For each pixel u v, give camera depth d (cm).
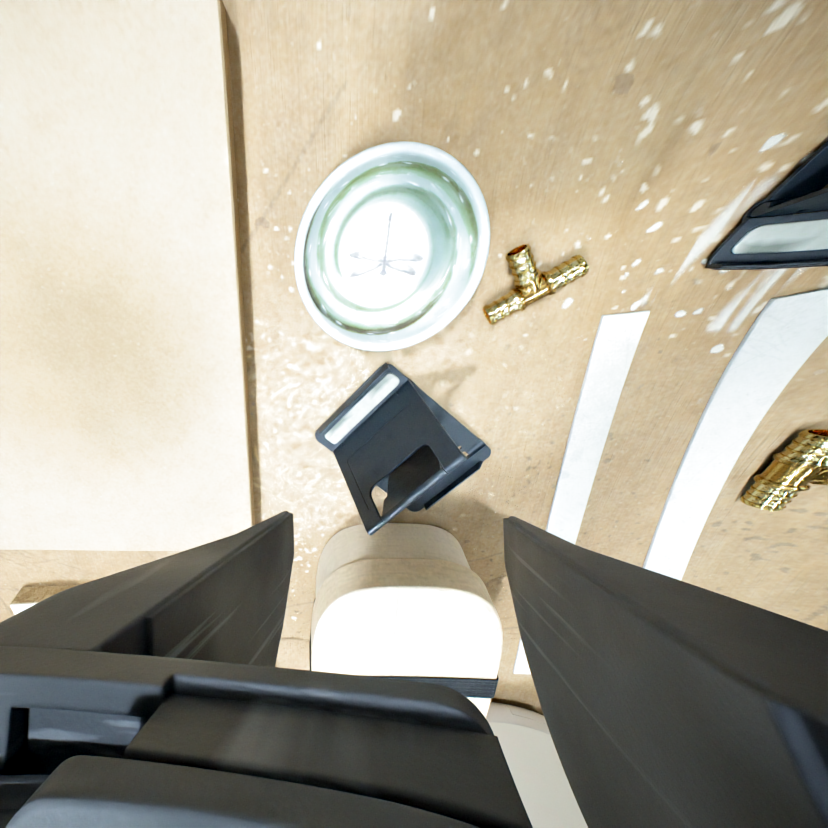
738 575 35.6
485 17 21.3
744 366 28.1
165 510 32.8
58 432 30.0
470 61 21.9
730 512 33.1
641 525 34.0
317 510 34.6
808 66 22.8
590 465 31.5
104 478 31.6
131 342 26.8
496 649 31.1
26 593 38.9
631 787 6.8
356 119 22.8
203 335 26.4
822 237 24.9
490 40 21.6
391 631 30.8
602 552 35.4
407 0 21.1
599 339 27.4
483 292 26.5
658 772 6.2
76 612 6.2
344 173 21.8
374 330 26.2
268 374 29.4
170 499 32.3
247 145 23.5
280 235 25.4
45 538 34.5
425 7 21.2
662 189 24.1
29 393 28.7
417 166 22.2
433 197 23.3
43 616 6.1
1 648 5.3
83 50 20.8
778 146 23.8
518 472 32.3
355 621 30.5
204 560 8.3
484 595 29.5
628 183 24.0
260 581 9.9
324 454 32.2
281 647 42.3
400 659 32.1
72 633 5.6
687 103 22.9
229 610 8.4
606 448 31.1
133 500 32.5
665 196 24.3
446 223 23.9
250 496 32.0
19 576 39.0
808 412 29.6
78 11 20.4
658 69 22.3
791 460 29.9
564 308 26.8
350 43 21.6
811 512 32.7
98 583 7.3
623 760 6.8
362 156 21.5
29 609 6.4
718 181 24.1
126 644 5.7
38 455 30.9
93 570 38.4
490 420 30.4
